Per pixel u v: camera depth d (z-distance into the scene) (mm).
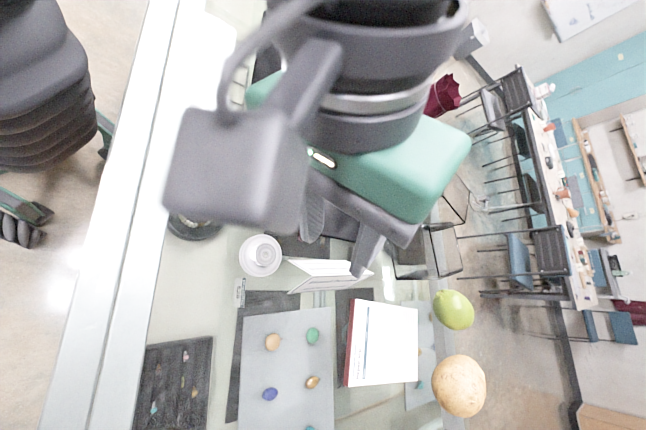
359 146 103
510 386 2607
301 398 496
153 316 564
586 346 3737
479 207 3004
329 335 566
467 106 3593
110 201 219
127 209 225
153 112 254
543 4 3129
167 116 262
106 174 221
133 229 225
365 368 327
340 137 101
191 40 295
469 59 3989
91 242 206
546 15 3337
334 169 124
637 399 3307
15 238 733
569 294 2040
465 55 3606
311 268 281
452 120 3147
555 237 1938
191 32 297
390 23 73
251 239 269
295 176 59
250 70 861
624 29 3527
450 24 75
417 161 106
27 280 785
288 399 480
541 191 2354
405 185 104
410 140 113
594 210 3534
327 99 90
